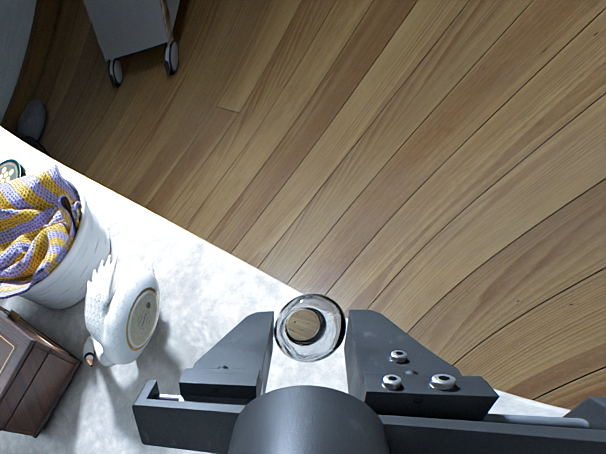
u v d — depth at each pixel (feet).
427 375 0.441
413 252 3.829
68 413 1.638
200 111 5.711
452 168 3.895
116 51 6.382
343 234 4.213
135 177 6.101
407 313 3.721
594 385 3.173
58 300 1.697
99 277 1.359
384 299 3.852
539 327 3.331
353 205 4.233
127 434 1.460
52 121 7.656
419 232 3.853
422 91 4.226
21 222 1.758
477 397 0.402
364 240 4.085
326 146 4.565
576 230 3.446
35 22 7.792
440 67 4.218
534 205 3.578
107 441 1.500
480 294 3.516
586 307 3.294
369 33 4.660
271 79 5.180
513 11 4.098
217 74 5.684
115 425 1.499
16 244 1.656
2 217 1.721
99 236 1.633
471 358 3.419
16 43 7.739
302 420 0.376
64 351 1.577
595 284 3.320
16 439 1.762
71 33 7.696
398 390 0.428
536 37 3.964
